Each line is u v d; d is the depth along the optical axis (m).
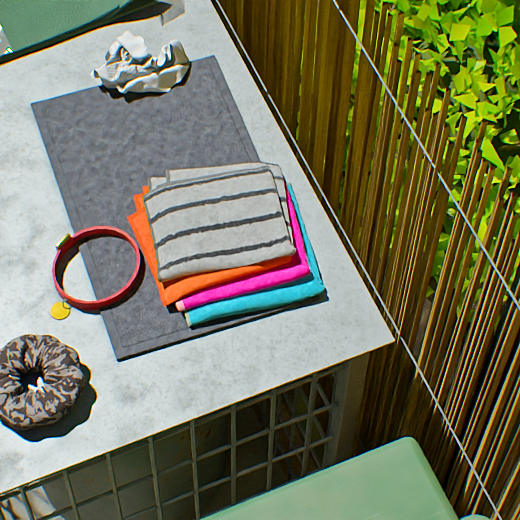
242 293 1.515
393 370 1.746
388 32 1.394
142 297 1.528
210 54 1.715
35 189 1.606
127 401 1.468
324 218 1.592
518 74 1.735
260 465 1.734
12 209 1.591
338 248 1.572
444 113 1.304
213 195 1.562
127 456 1.811
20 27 1.719
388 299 1.685
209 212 1.547
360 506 1.284
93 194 1.598
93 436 1.446
